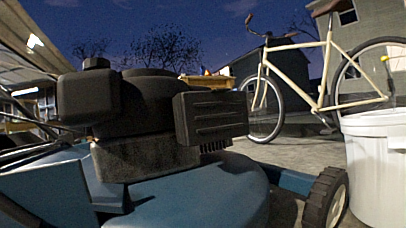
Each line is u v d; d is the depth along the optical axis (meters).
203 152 0.405
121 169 0.263
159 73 0.308
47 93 4.227
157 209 0.209
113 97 0.220
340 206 0.327
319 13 0.777
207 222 0.203
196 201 0.229
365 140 0.292
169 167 0.313
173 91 0.299
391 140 0.225
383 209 0.256
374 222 0.277
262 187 0.309
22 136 0.309
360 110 0.768
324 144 1.195
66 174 0.150
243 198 0.254
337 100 0.844
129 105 0.250
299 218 0.411
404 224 0.214
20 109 0.306
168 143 0.310
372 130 0.264
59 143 0.356
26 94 3.713
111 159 0.253
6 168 0.131
